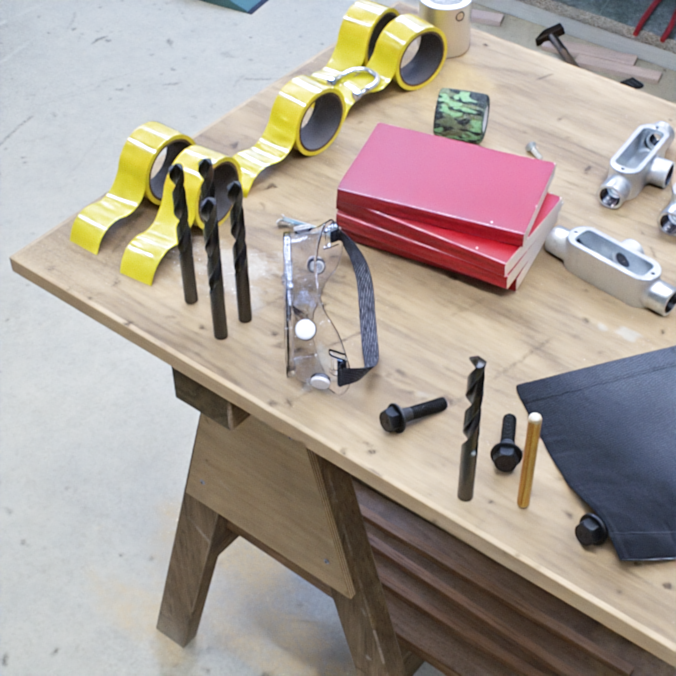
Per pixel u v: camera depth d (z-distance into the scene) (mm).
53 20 2917
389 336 1121
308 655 1693
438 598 1437
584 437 1029
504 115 1371
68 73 2750
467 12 1427
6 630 1726
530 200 1156
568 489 994
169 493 1898
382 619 1336
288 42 2835
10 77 2741
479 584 1439
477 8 2938
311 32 2865
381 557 1480
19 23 2909
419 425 1044
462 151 1210
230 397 1085
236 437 1263
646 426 1037
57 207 2406
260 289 1168
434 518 988
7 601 1760
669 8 2794
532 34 2851
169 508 1877
